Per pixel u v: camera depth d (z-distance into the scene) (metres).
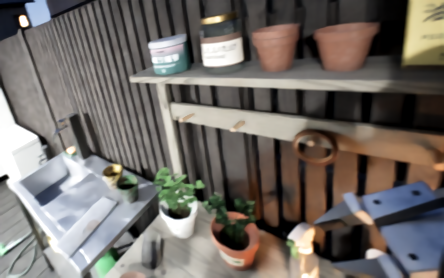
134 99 1.110
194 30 0.752
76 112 1.642
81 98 1.507
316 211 0.684
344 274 0.626
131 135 1.242
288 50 0.466
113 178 1.147
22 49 1.980
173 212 0.846
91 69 1.288
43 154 2.398
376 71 0.383
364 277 0.266
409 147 0.446
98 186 1.247
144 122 1.119
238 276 0.678
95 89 1.347
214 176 0.922
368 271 0.253
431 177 0.486
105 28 1.072
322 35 0.410
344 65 0.407
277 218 0.787
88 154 1.563
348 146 0.515
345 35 0.383
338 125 0.514
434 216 0.234
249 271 0.684
